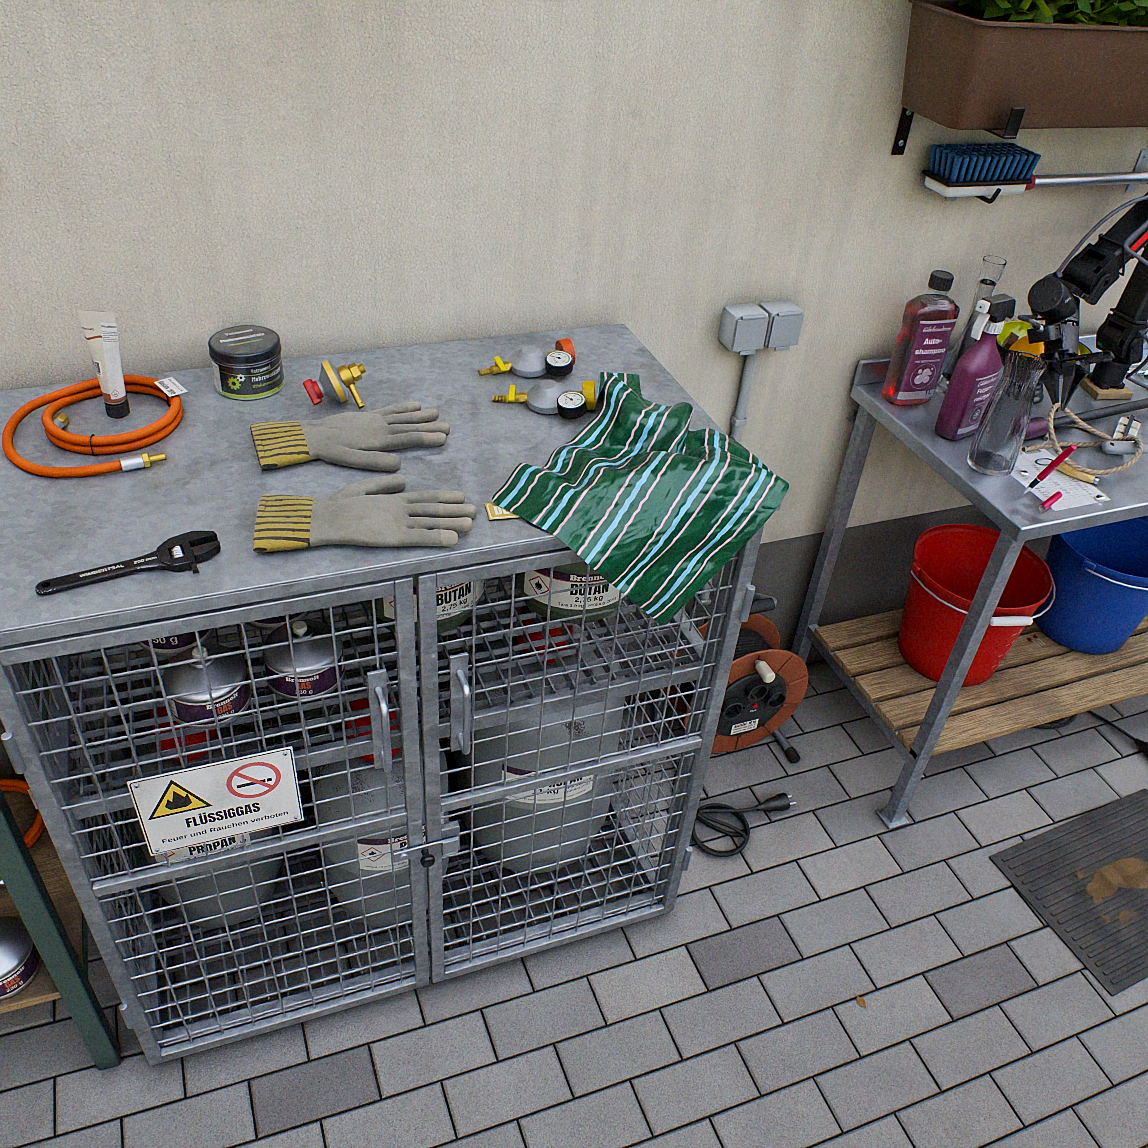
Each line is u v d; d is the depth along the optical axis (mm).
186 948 1753
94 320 1274
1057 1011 1818
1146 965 1895
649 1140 1604
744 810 2107
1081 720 2415
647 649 1547
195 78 1260
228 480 1255
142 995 1499
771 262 1742
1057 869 2063
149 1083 1614
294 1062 1661
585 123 1476
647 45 1437
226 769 1260
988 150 1692
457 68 1366
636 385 1511
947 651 2097
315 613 1562
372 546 1156
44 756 1166
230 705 1354
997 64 1399
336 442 1299
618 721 1754
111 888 1319
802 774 2227
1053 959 1903
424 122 1395
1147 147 1880
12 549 1122
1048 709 2124
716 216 1649
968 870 2053
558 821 1800
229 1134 1563
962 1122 1652
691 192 1606
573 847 1873
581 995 1789
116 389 1324
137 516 1185
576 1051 1708
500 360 1496
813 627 2310
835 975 1851
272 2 1239
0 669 1052
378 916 1790
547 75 1414
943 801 2191
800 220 1711
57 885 1606
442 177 1451
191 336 1463
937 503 2307
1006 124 1447
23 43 1171
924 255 1851
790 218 1701
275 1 1239
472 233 1520
